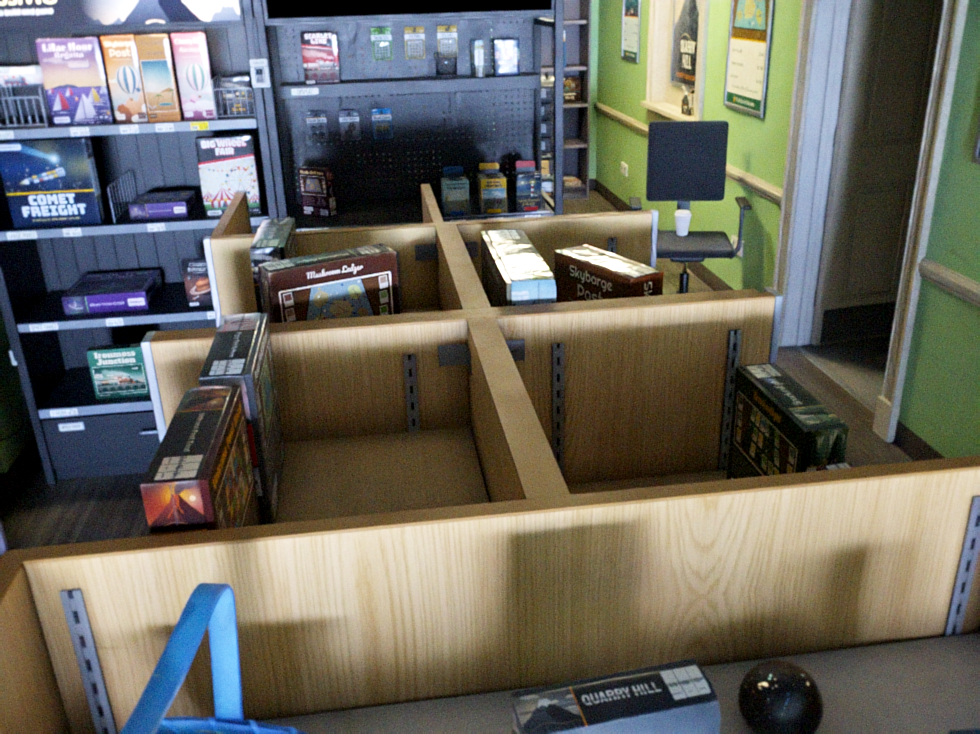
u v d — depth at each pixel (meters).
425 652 0.805
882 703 0.801
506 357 1.076
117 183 3.259
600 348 1.249
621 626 0.825
